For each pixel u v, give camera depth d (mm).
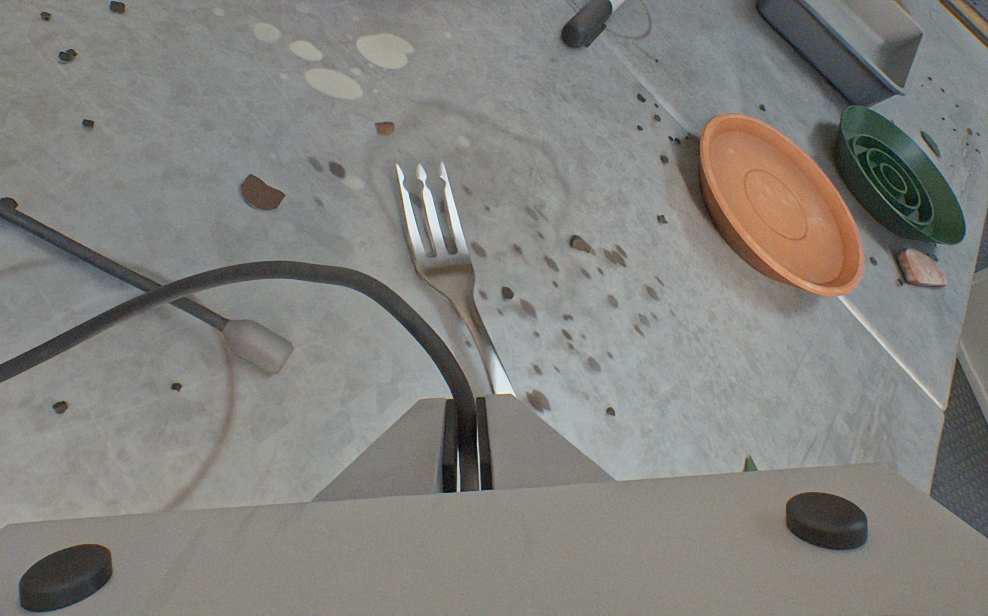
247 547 57
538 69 392
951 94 771
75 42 254
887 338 422
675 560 52
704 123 454
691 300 348
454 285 272
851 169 495
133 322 211
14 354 191
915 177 550
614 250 340
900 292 462
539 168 345
